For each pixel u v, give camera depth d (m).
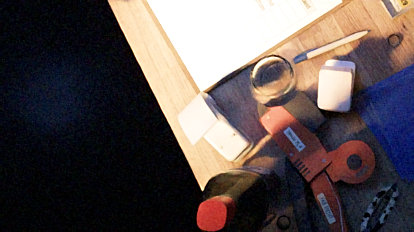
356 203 0.776
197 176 0.784
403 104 0.804
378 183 0.783
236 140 0.753
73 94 1.687
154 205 1.606
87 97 1.685
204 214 0.560
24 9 1.754
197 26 0.836
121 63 1.712
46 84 1.694
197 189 1.618
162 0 0.846
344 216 0.745
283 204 0.775
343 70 0.753
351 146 0.761
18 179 1.623
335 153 0.759
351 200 0.777
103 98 1.684
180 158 1.640
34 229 1.588
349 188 0.781
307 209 0.746
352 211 0.773
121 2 0.849
